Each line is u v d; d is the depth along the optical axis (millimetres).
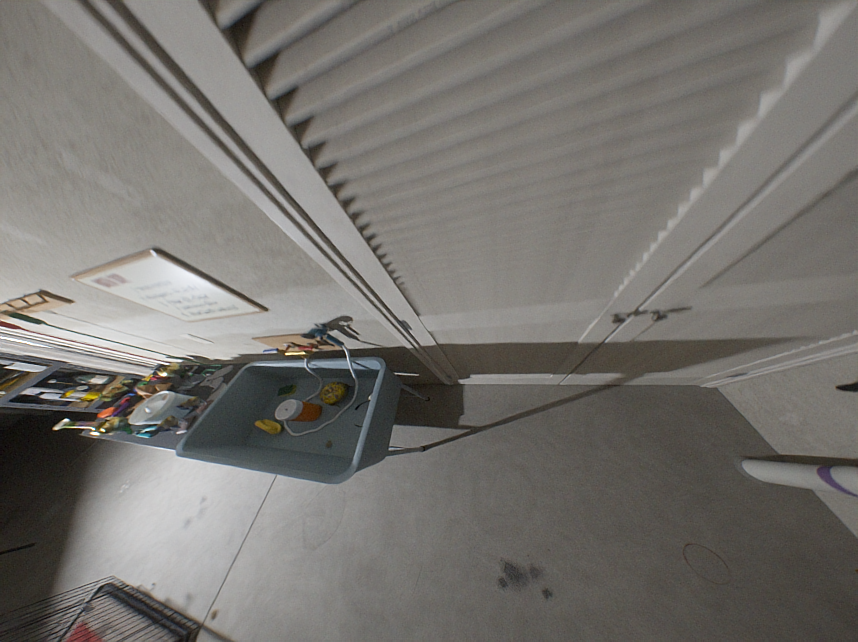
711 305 524
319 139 277
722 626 685
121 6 194
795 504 807
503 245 412
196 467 1657
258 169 306
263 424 1010
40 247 502
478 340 820
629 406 1169
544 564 869
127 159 312
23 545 1589
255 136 276
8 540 1657
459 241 414
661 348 774
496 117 247
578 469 1044
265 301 657
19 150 311
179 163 312
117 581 1250
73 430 2479
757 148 252
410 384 1658
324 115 263
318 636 898
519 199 339
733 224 336
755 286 456
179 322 856
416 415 1466
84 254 514
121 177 337
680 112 232
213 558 1199
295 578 1046
